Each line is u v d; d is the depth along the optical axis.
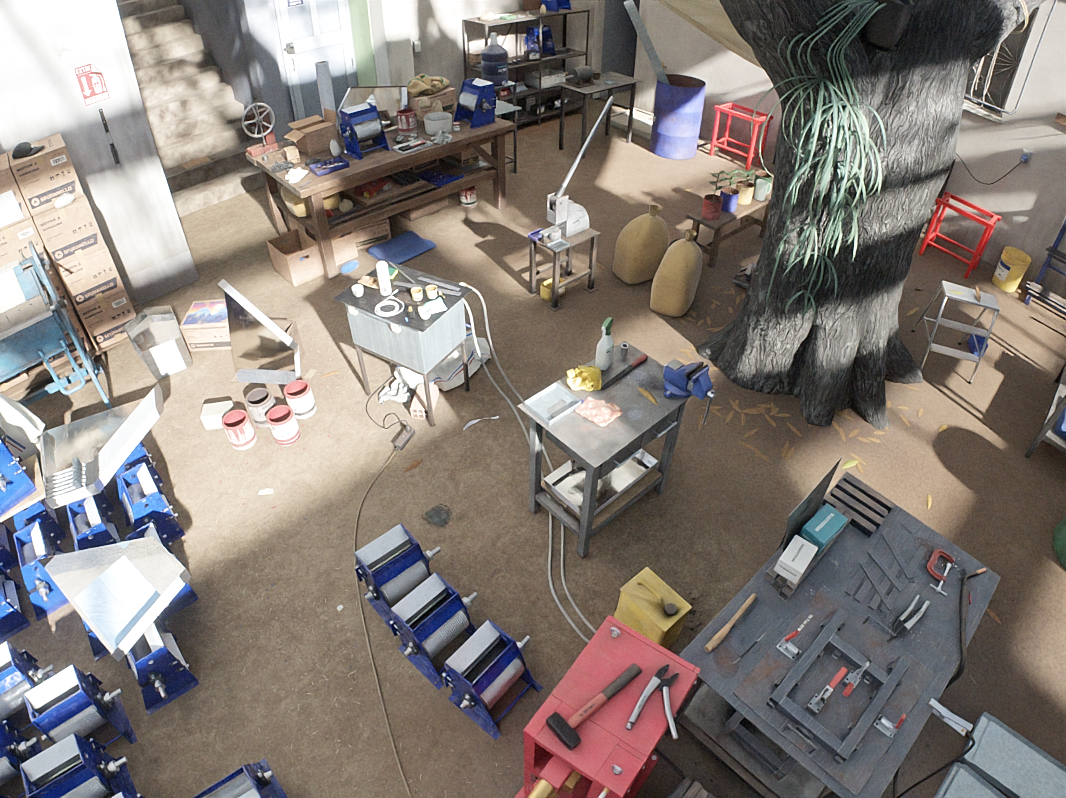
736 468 3.651
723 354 4.275
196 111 6.565
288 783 2.318
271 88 5.963
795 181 3.154
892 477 3.589
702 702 2.400
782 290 3.662
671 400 2.914
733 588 3.060
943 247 5.837
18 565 2.984
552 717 1.579
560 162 6.953
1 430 2.911
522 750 2.476
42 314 3.306
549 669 2.752
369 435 3.814
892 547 2.263
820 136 2.954
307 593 3.005
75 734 2.056
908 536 2.310
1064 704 2.445
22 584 2.899
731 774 2.380
